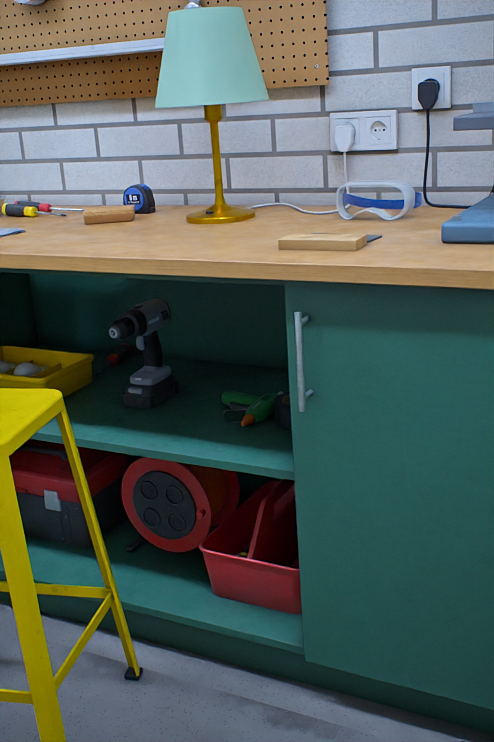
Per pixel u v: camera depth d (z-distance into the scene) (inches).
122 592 75.41
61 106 88.55
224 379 83.08
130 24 81.06
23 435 56.09
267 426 70.99
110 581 67.59
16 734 66.19
